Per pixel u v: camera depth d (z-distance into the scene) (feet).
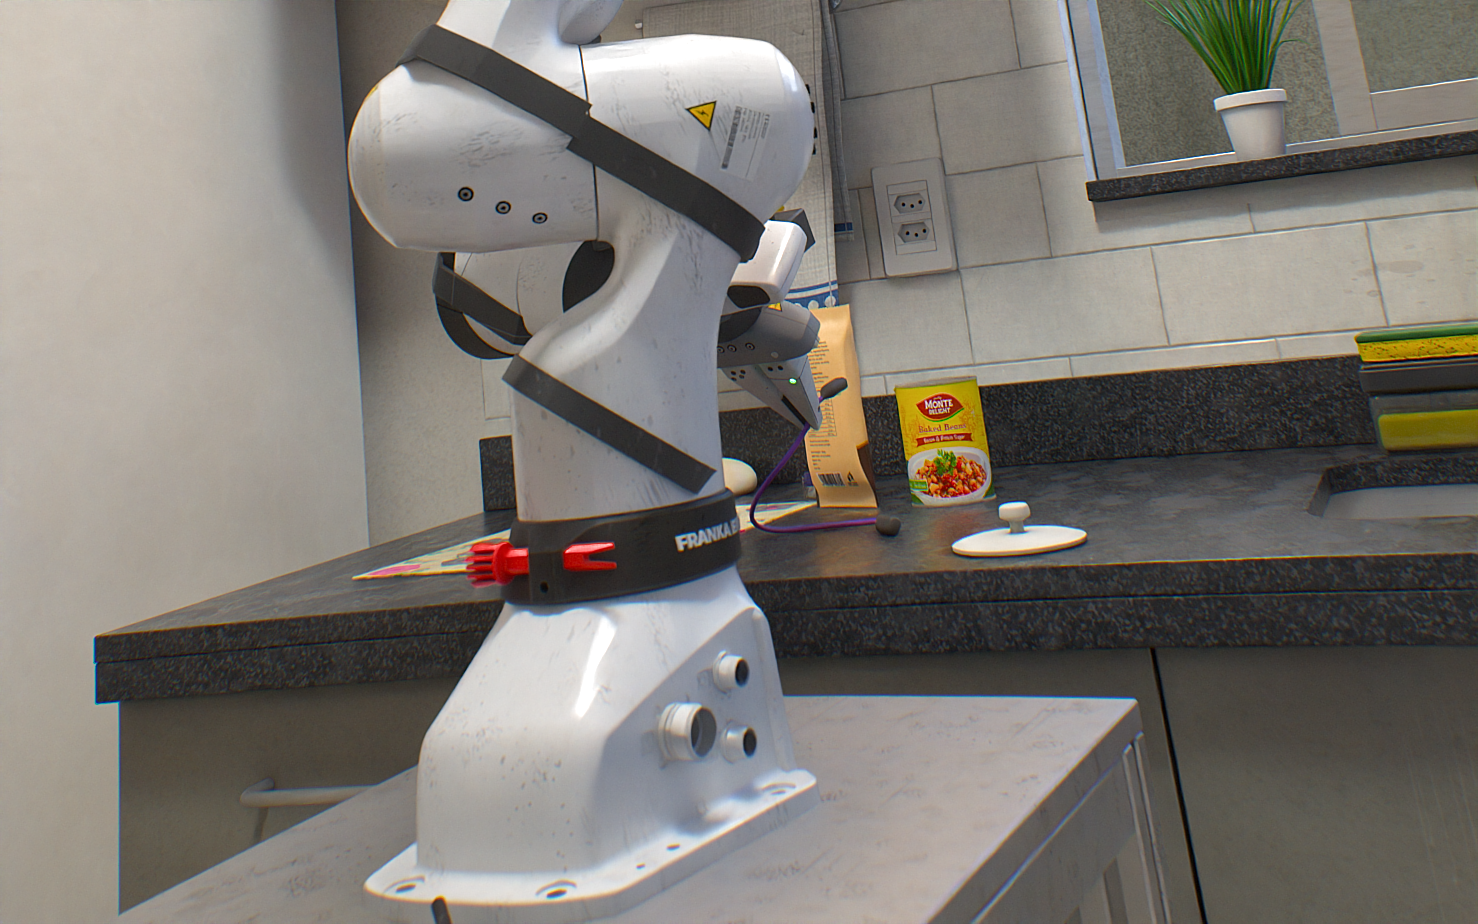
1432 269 4.989
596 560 2.541
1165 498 4.213
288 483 5.781
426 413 6.320
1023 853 2.364
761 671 2.644
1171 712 3.360
